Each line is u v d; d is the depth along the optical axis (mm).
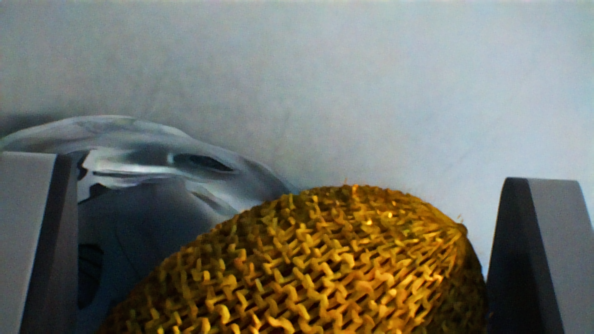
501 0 211
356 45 218
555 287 142
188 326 147
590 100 213
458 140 220
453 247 150
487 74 215
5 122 234
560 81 213
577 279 143
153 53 225
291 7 218
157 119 229
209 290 146
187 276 151
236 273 147
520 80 215
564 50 212
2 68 231
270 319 143
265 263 146
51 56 229
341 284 144
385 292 144
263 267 146
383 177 224
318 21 218
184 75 225
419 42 216
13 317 133
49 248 141
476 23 213
